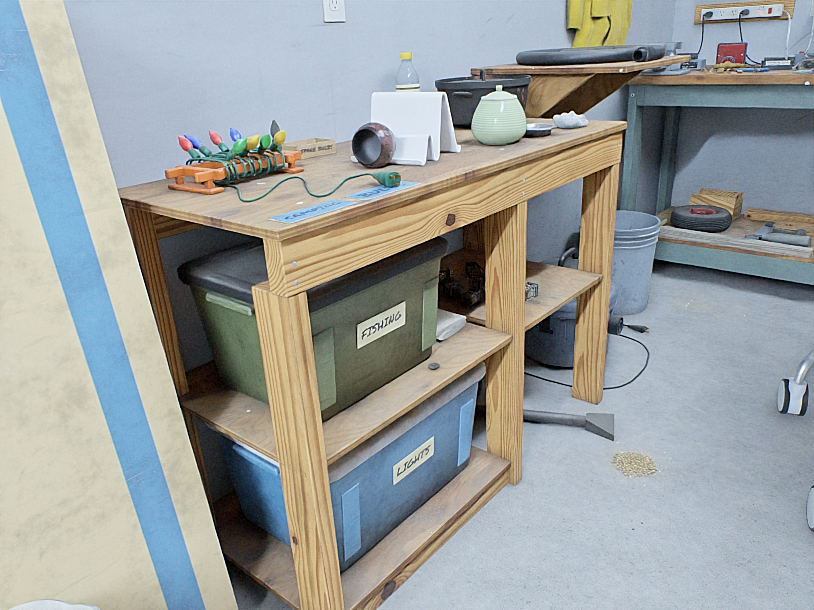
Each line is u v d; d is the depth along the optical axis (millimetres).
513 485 1696
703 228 2937
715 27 3068
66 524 1004
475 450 1723
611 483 1686
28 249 932
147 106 1255
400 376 1374
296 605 1278
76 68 961
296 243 945
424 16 1802
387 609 1351
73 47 955
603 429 1868
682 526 1529
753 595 1335
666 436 1865
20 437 945
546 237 2630
